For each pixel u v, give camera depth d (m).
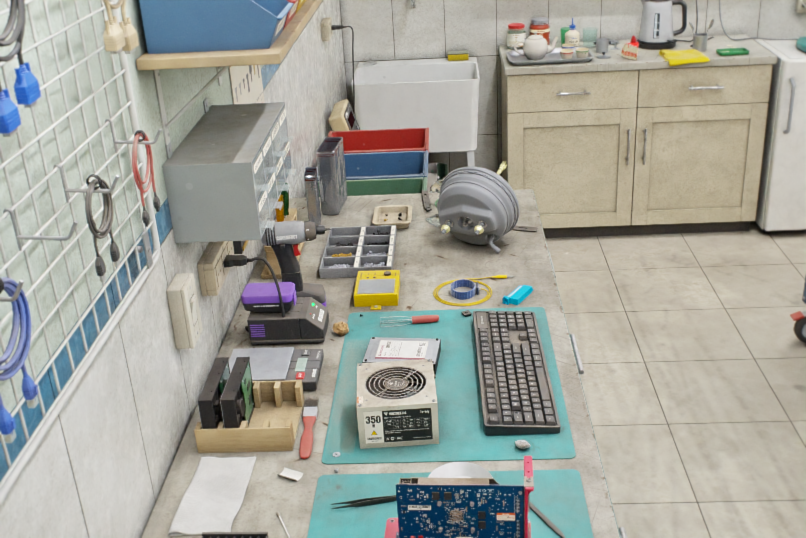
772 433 3.071
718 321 3.758
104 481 1.364
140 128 1.575
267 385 1.808
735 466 2.928
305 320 2.001
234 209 1.715
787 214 4.380
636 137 4.309
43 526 1.162
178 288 1.687
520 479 1.575
